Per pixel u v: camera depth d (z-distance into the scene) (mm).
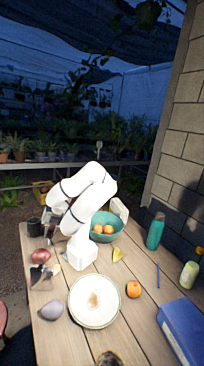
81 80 5030
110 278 756
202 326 550
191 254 1284
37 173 3896
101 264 822
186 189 1275
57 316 559
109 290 693
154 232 911
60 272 752
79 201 574
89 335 551
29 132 4483
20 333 1111
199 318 572
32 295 644
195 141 1183
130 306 653
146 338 562
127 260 867
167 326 563
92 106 4481
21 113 13342
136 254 914
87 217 584
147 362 507
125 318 611
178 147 1304
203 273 1213
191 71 1166
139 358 513
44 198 2606
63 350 507
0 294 1321
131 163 2725
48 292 663
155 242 930
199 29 1097
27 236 935
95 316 599
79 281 707
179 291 740
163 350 538
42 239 928
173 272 832
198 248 701
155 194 1553
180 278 774
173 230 1411
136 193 3551
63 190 657
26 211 2418
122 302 663
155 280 777
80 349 514
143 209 1707
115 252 877
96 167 637
